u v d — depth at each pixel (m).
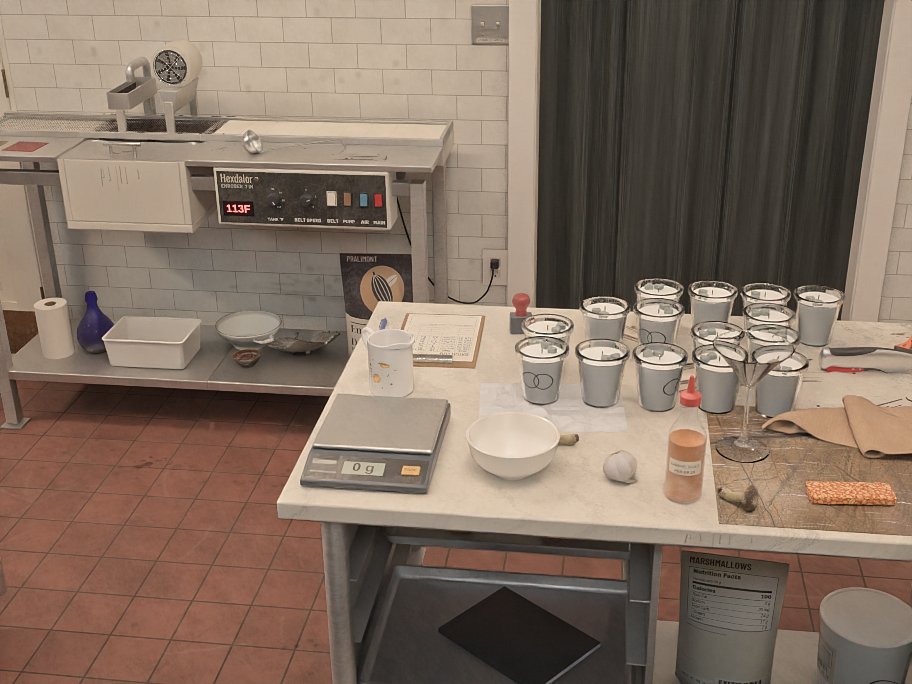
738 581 2.246
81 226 3.416
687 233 3.941
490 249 3.791
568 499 1.690
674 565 3.055
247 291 3.980
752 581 2.240
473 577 2.203
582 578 2.174
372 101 3.641
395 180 3.274
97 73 3.726
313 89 3.651
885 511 1.648
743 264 3.924
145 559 3.111
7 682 2.684
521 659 1.990
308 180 3.251
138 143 3.305
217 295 4.002
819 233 3.837
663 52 3.680
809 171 3.776
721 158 3.805
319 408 3.867
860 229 3.613
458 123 3.633
